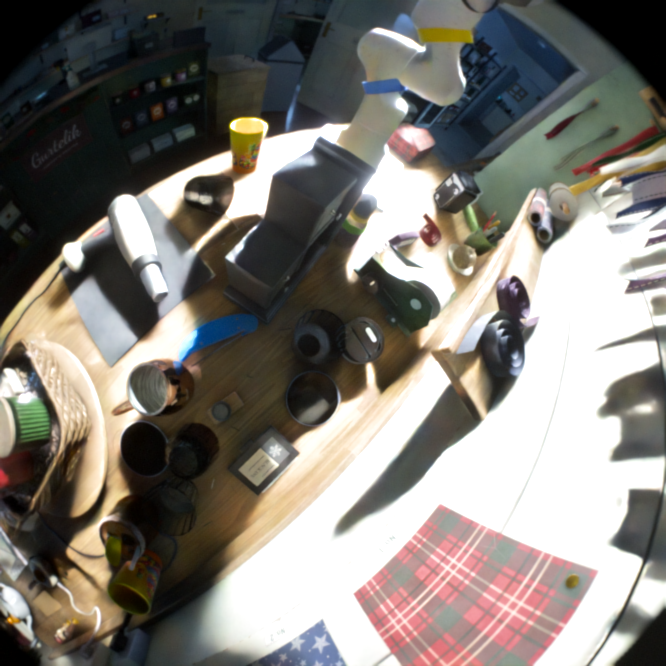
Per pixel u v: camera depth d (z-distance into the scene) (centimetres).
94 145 65.9
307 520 31.6
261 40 122.8
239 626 16.4
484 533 11.9
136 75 47.9
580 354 15.7
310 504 34.2
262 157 48.6
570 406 13.5
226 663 9.5
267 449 38.5
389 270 46.3
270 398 41.7
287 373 43.4
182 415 36.3
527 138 46.6
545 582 5.6
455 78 21.8
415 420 35.6
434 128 263.0
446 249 63.6
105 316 33.1
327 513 30.3
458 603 8.4
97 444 27.0
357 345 44.2
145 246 32.1
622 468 6.2
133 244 30.7
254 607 19.1
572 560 5.3
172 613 22.1
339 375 46.5
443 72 21.2
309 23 144.0
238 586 24.4
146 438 32.7
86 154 66.2
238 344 41.3
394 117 36.8
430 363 45.5
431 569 12.3
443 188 61.2
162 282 33.7
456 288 61.9
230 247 43.2
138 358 35.0
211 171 44.0
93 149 67.7
